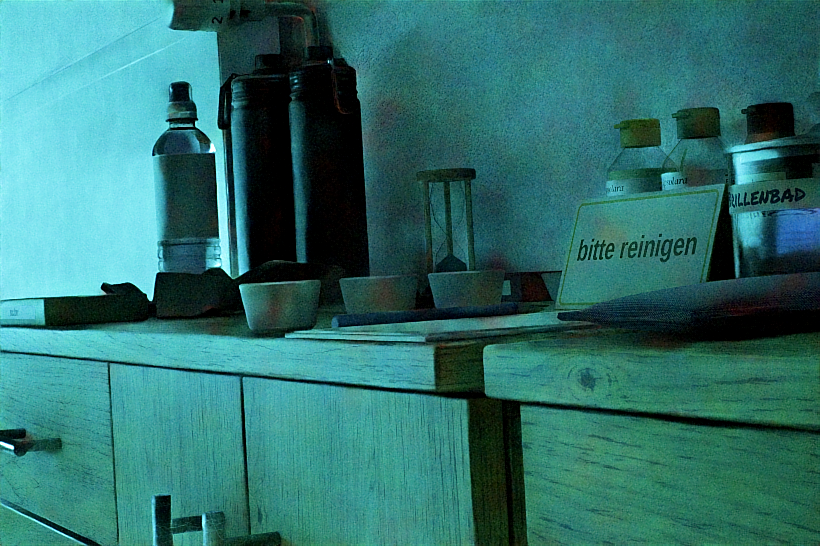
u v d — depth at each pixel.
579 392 0.581
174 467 1.060
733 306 0.597
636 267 0.975
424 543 0.735
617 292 0.985
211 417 0.989
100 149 2.197
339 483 0.818
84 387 1.252
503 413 0.702
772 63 1.098
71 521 1.310
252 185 1.623
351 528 0.807
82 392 1.258
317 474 0.843
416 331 0.733
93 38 2.590
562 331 0.729
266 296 0.907
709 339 0.595
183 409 1.037
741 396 0.498
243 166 1.628
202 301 1.380
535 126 1.380
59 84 2.372
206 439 0.999
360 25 1.685
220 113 1.656
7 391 1.499
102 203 2.202
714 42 1.154
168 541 0.960
